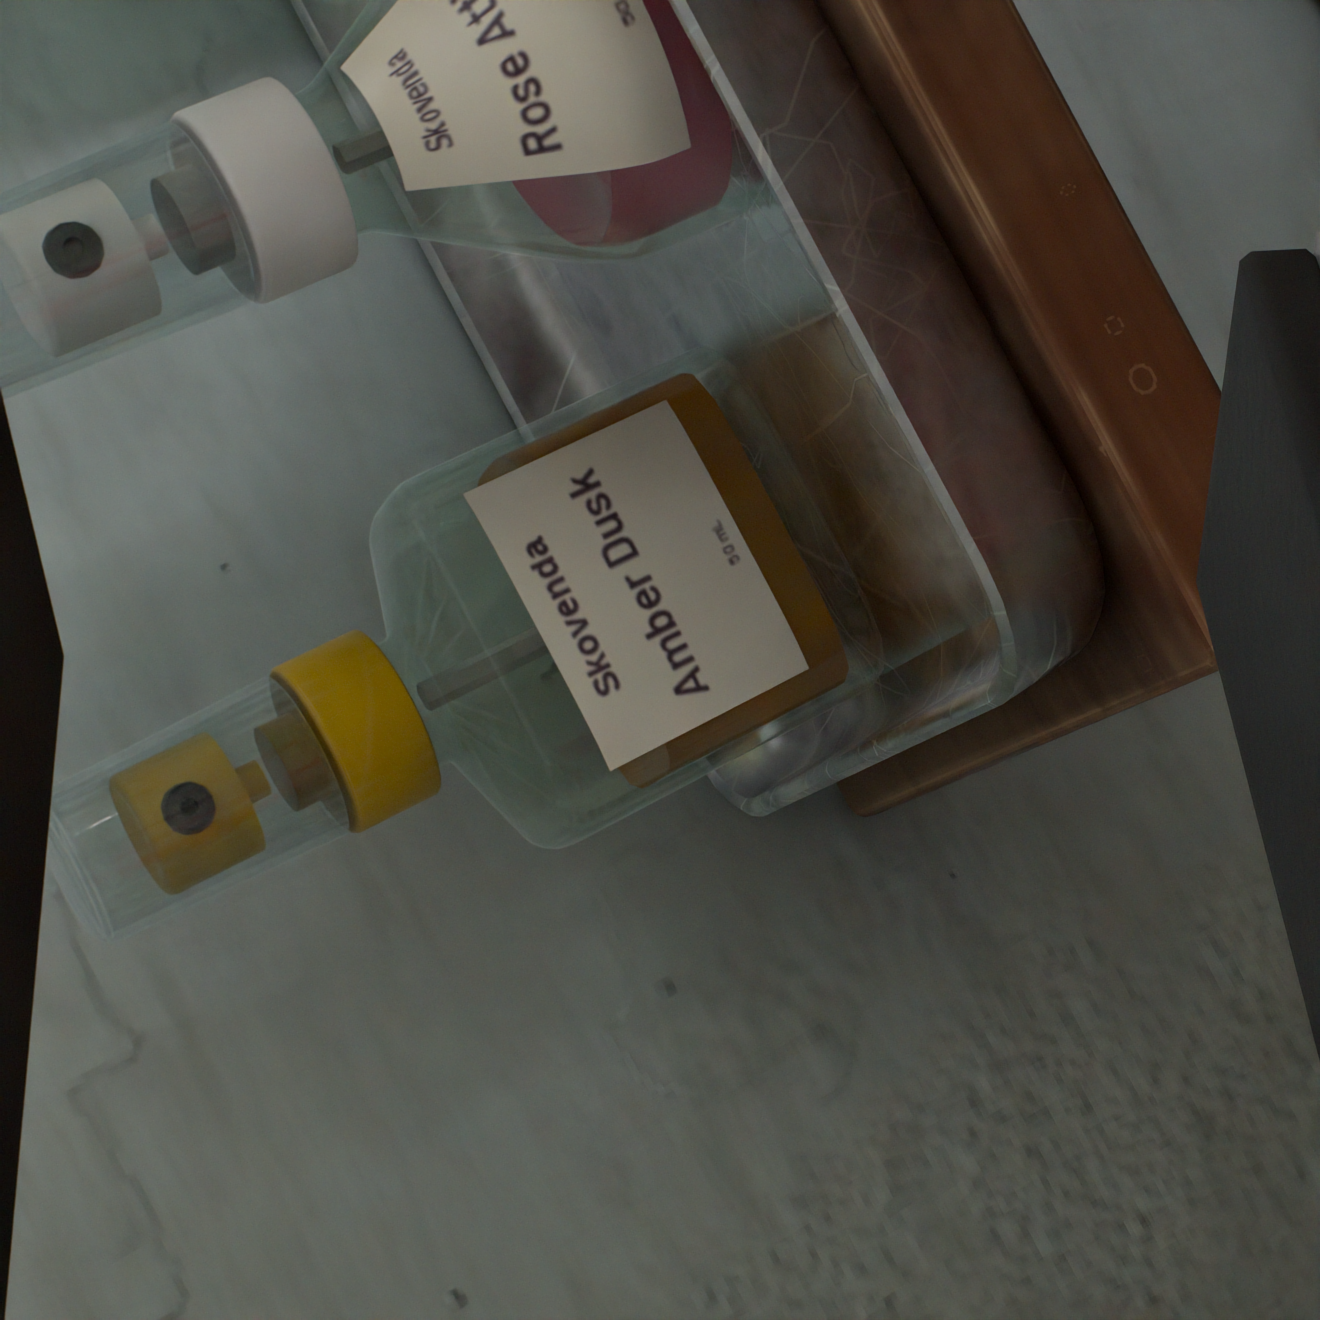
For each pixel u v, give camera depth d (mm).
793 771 454
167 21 462
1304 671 76
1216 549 85
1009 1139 474
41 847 78
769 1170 460
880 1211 464
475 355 468
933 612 400
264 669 448
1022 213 352
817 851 472
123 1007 432
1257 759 82
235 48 464
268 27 467
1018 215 351
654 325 438
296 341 459
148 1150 430
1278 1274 485
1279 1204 487
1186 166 517
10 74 452
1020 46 356
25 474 442
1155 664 362
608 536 404
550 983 454
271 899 442
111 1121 429
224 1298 429
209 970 437
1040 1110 476
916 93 351
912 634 409
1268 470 78
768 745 462
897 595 407
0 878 73
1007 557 348
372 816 399
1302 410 76
